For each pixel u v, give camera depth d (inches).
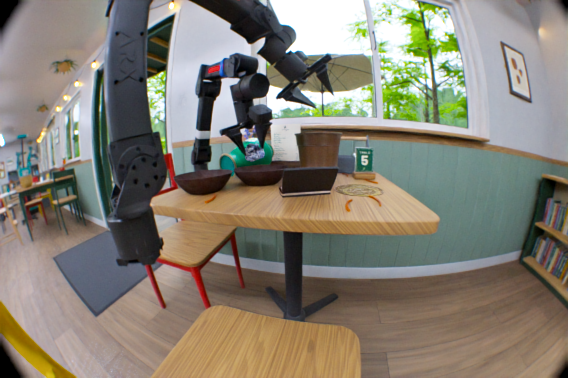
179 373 8.66
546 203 22.62
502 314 18.46
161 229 73.40
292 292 29.07
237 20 10.21
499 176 30.38
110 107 4.90
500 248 33.42
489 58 23.79
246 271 49.54
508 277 27.30
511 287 23.58
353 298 37.91
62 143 73.65
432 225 10.51
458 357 15.76
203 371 9.45
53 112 72.85
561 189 17.19
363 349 24.41
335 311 34.67
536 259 23.64
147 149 6.47
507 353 9.53
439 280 37.51
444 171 34.47
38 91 39.88
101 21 31.91
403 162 36.37
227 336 13.46
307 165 23.16
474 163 31.99
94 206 68.02
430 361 17.76
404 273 41.77
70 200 57.54
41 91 42.71
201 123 25.07
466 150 31.96
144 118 6.22
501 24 17.74
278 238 46.49
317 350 12.22
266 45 12.60
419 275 41.01
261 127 20.88
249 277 46.98
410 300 33.80
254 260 49.68
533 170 25.74
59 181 57.23
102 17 30.17
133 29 4.48
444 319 25.47
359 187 20.12
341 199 16.19
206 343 12.31
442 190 35.47
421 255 39.84
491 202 32.34
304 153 22.96
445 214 36.37
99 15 28.05
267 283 44.76
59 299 19.78
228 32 36.90
